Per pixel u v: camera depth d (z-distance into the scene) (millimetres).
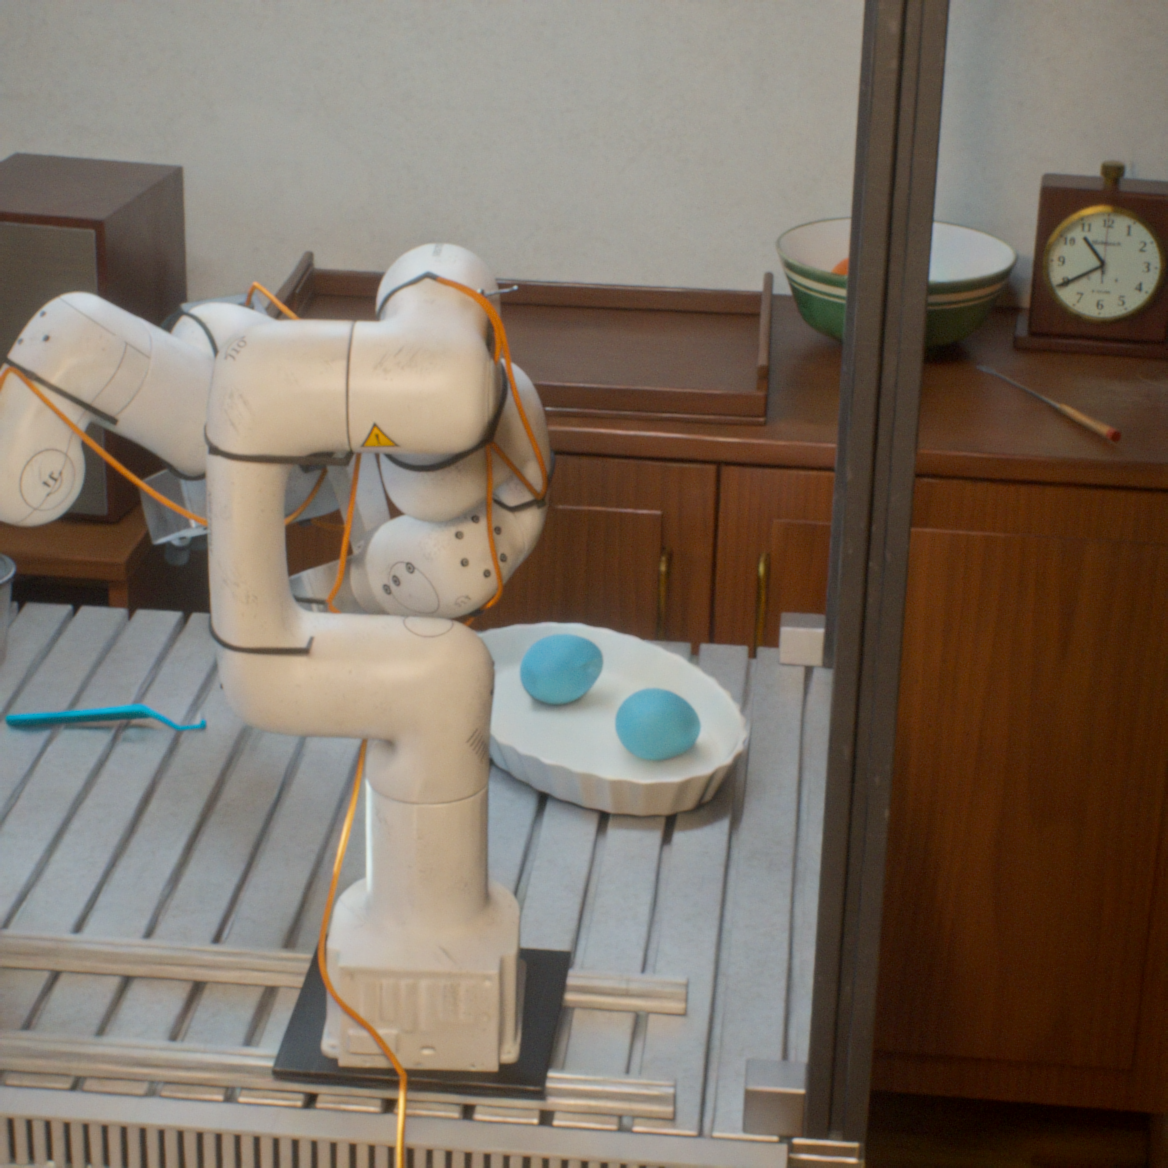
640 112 3038
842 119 3016
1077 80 2973
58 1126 1827
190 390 1955
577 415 2697
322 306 2982
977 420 2718
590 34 3012
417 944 1831
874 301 1597
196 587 3124
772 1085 1807
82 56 3083
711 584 2719
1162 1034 2850
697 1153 1802
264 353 1690
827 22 2979
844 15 2974
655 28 3002
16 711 2376
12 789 2243
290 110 3080
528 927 2059
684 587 2722
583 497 2698
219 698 2410
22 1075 1861
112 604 2837
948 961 2842
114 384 1911
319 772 2284
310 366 1685
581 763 2297
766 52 2998
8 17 3076
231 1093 1866
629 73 3023
